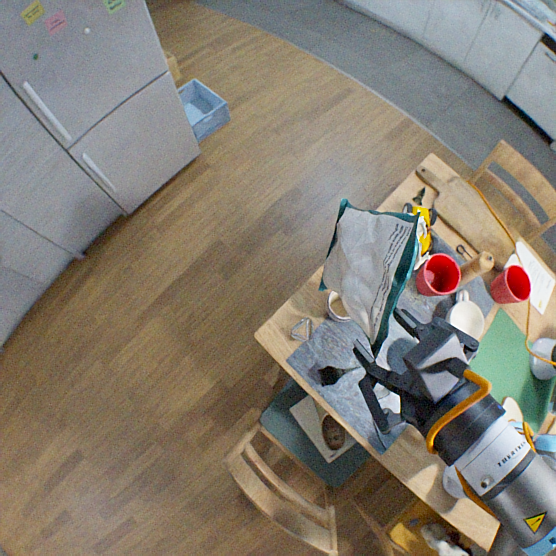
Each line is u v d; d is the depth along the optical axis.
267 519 1.228
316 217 1.679
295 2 2.420
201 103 1.955
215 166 1.791
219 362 1.462
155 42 0.996
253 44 2.174
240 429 1.366
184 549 1.163
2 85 0.619
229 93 1.986
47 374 1.427
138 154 1.399
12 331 1.492
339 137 1.846
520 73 1.636
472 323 0.742
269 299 1.551
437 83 2.036
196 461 1.317
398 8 2.002
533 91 1.651
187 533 1.195
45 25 0.581
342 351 0.753
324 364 0.744
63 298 1.561
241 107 1.938
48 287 1.582
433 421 0.229
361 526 1.205
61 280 1.595
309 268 1.595
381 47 2.165
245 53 2.135
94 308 1.544
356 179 1.751
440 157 1.807
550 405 0.562
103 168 1.280
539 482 0.149
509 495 0.159
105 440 1.333
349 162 1.787
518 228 1.658
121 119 1.167
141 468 1.296
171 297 1.559
